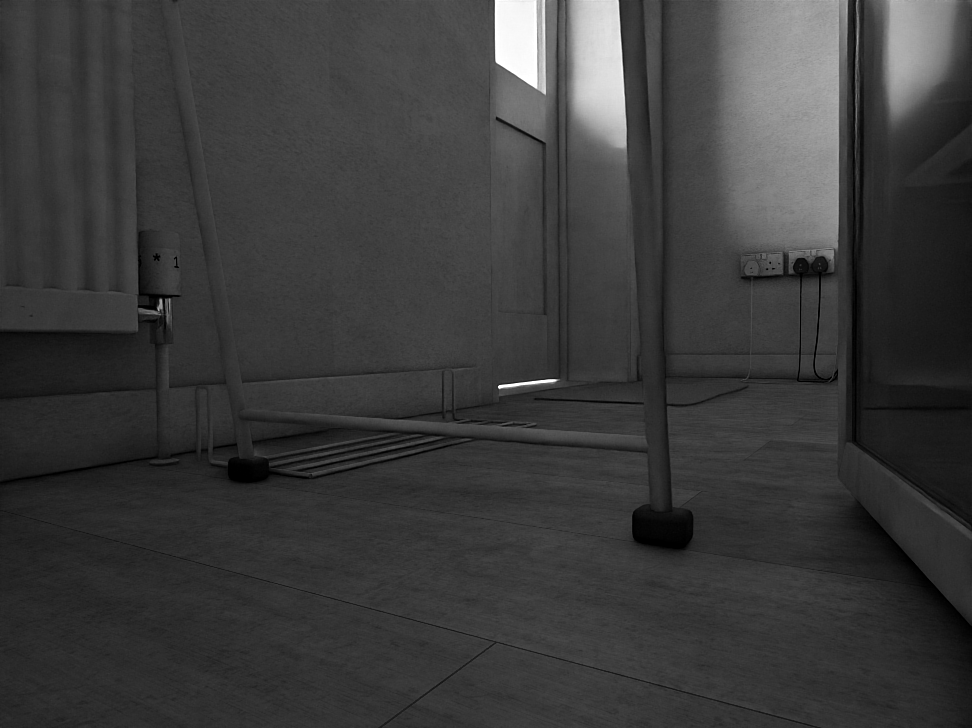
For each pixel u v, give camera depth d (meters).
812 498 0.620
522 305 2.290
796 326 2.459
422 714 0.266
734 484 0.683
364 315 1.229
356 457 0.856
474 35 1.533
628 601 0.379
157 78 0.890
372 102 1.244
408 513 0.580
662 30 2.685
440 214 1.426
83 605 0.382
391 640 0.333
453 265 1.468
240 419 0.718
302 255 1.103
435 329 1.413
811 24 2.405
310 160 1.117
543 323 2.392
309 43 1.113
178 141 0.916
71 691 0.287
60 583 0.417
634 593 0.391
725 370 2.584
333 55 1.160
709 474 0.736
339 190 1.174
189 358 0.931
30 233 0.680
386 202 1.279
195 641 0.334
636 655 0.314
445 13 1.437
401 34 1.314
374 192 1.250
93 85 0.731
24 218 0.675
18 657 0.319
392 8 1.291
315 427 1.114
